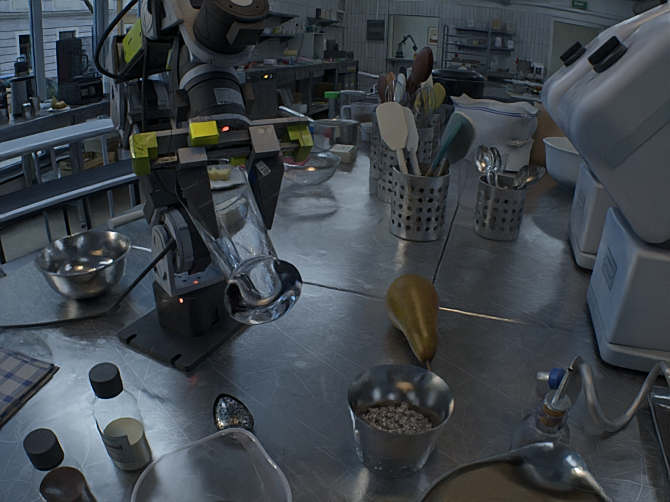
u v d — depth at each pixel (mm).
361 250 859
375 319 652
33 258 1761
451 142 792
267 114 5350
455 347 594
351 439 448
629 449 410
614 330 529
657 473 375
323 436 451
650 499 348
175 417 461
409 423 433
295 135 427
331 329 627
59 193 1930
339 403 497
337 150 1427
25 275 717
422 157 1051
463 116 772
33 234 2965
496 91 4316
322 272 776
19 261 1728
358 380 429
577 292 730
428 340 544
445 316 663
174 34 410
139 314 637
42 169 3360
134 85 568
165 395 491
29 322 591
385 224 980
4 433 397
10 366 487
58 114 2660
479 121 1442
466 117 770
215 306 598
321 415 479
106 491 359
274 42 6587
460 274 783
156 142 362
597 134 460
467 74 2586
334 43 8083
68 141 2157
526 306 689
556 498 248
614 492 362
